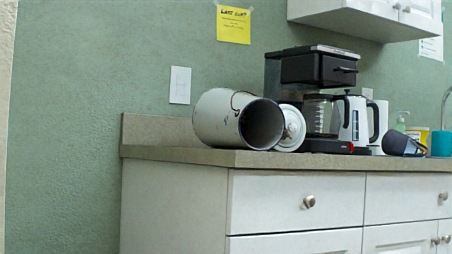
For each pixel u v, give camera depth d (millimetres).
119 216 1809
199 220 1419
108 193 1788
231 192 1316
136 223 1709
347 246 1531
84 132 1744
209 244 1375
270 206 1376
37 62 1658
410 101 2661
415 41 2693
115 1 1805
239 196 1324
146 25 1869
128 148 1755
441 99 2815
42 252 1659
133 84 1842
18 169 1622
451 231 1830
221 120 1524
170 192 1547
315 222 1461
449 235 1780
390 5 2093
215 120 1557
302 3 2140
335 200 1503
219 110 1548
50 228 1676
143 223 1671
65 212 1705
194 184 1448
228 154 1311
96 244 1761
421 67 2717
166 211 1560
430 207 1755
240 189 1326
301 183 1434
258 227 1355
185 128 1929
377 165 1565
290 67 1842
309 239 1449
